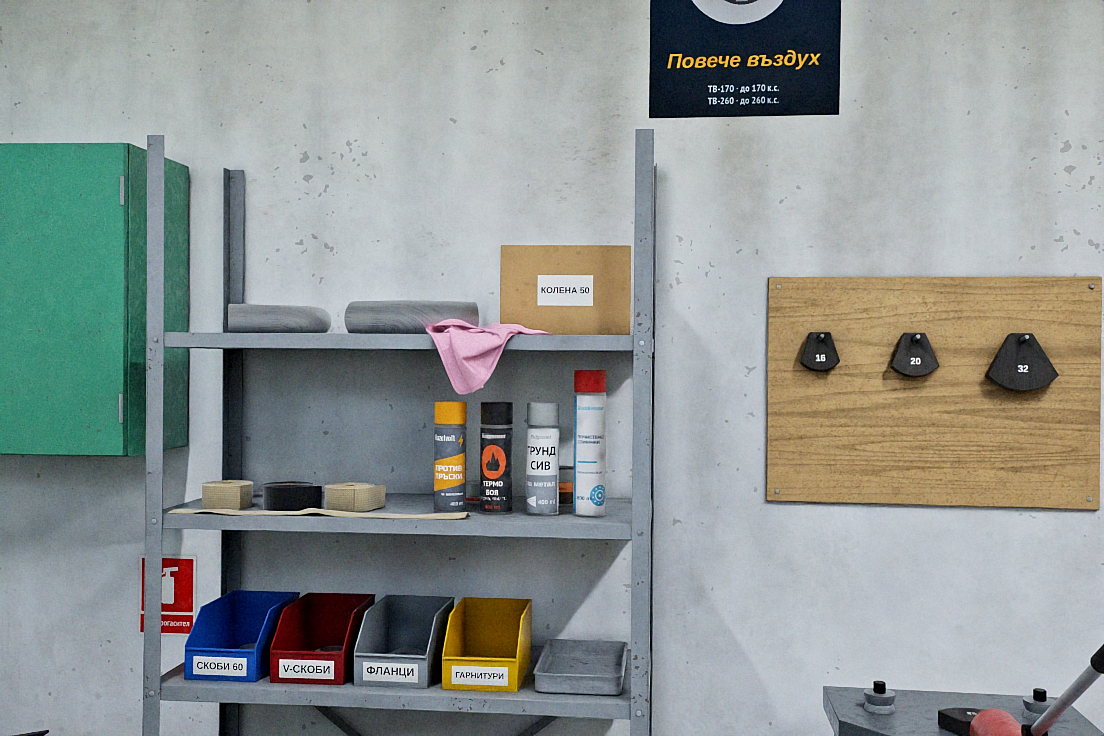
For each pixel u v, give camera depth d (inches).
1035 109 94.05
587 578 98.48
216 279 102.14
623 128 97.90
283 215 101.40
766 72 96.44
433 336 83.11
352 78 100.60
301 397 101.31
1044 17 93.93
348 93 100.65
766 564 96.73
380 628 92.79
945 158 94.87
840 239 95.87
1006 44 94.28
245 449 101.92
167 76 102.54
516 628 93.95
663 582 97.73
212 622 92.21
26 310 91.23
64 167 90.80
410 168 100.06
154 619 85.82
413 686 85.38
